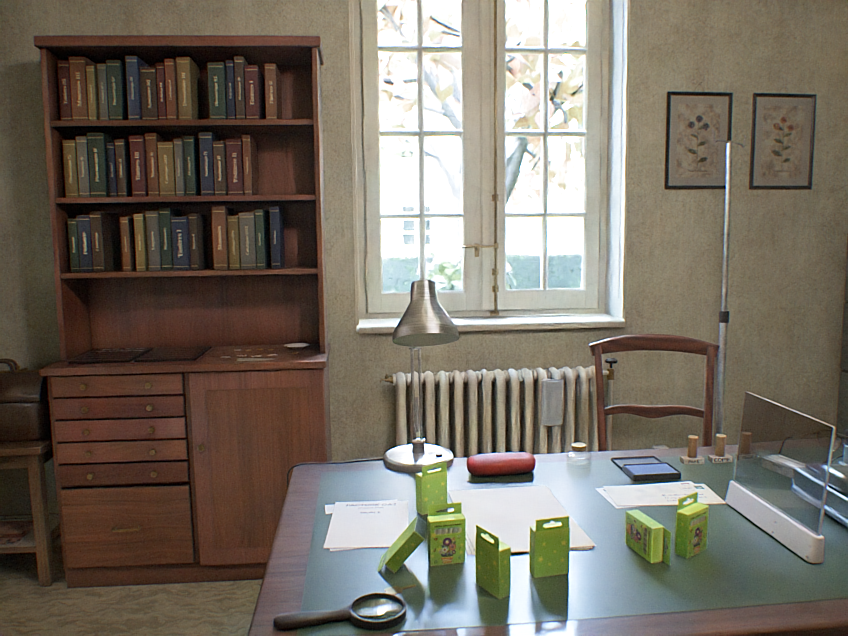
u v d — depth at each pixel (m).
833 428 1.090
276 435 2.556
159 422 2.514
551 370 2.950
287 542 1.229
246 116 2.599
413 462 1.602
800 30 3.016
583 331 3.085
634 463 1.618
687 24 2.966
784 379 3.205
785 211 3.108
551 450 2.997
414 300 1.407
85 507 2.525
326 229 2.926
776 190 3.092
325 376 2.651
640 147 3.011
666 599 1.015
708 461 1.629
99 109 2.563
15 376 2.591
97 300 2.834
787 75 3.034
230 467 2.554
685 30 2.968
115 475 2.521
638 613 0.979
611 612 0.984
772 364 3.190
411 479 1.541
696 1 2.958
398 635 0.936
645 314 3.103
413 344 1.470
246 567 2.640
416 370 3.034
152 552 2.568
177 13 2.767
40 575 2.588
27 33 2.722
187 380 2.525
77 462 2.503
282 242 2.778
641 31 2.951
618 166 3.076
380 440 3.056
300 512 1.364
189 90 2.585
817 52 3.035
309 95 2.817
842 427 3.122
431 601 1.022
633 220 3.046
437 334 1.471
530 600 1.021
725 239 2.676
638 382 3.138
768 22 2.998
